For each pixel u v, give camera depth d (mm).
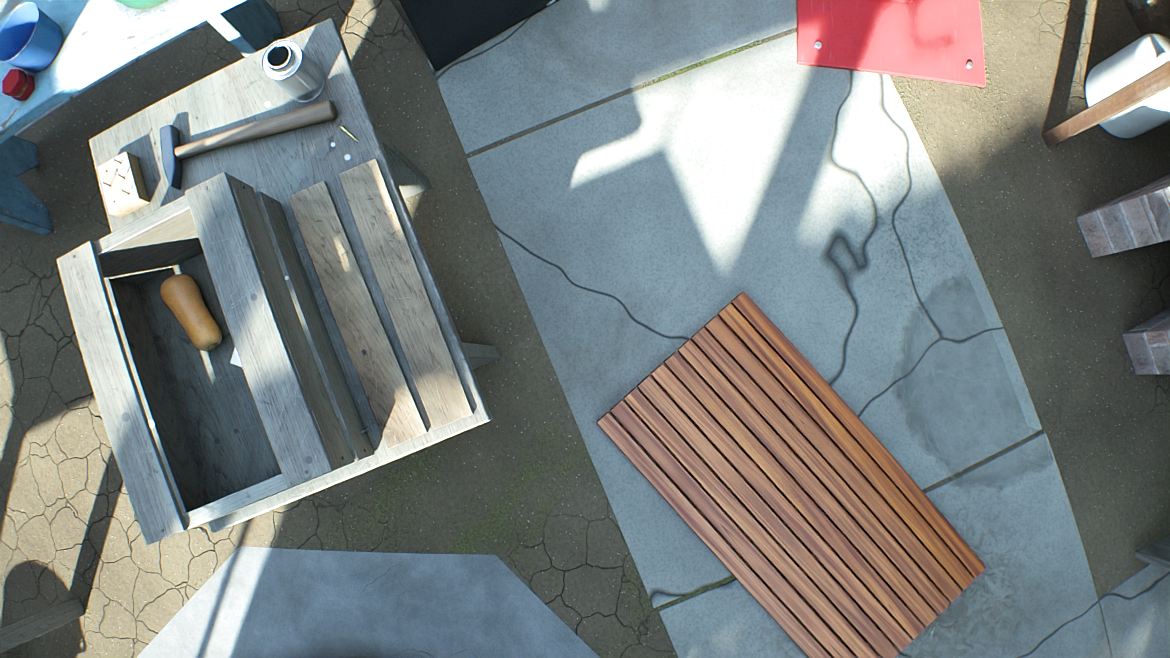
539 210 1425
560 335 1409
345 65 936
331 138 929
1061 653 1358
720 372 1402
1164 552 1283
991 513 1380
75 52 995
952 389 1397
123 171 899
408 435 895
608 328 1409
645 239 1420
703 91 1438
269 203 877
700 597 1375
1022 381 1396
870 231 1418
